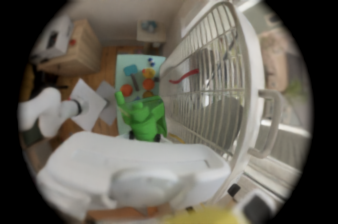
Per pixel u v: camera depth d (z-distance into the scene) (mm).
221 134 168
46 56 226
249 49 71
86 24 371
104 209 518
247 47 69
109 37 742
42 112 140
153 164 73
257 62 84
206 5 212
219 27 139
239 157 99
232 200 184
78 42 374
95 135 85
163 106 185
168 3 390
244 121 93
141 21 480
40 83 315
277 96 63
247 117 88
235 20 66
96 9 297
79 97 460
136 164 68
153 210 1827
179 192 59
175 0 356
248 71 78
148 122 119
